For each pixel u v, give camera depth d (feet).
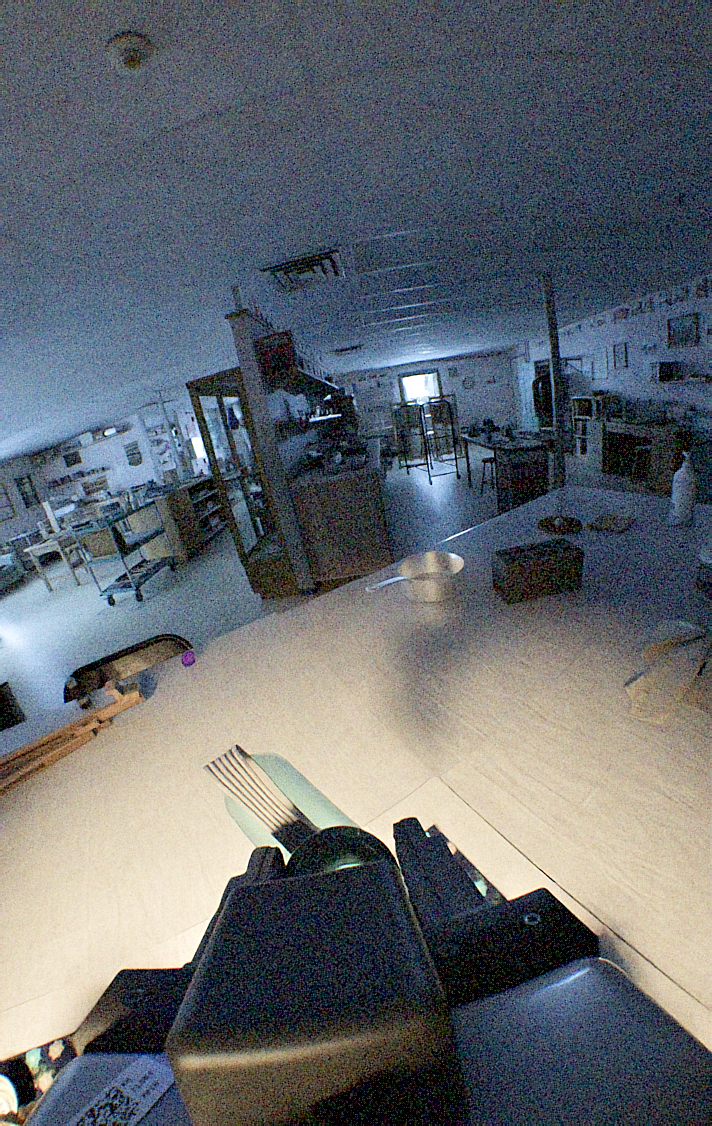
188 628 9.036
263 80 1.990
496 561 3.184
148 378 12.758
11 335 5.171
